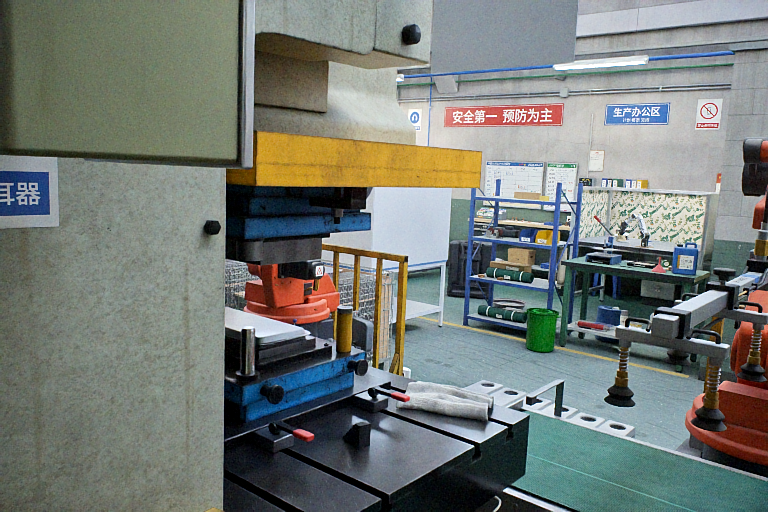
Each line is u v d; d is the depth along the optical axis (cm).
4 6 41.3
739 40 808.9
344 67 148.7
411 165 136.6
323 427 148.2
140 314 88.9
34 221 76.7
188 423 97.2
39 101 43.4
